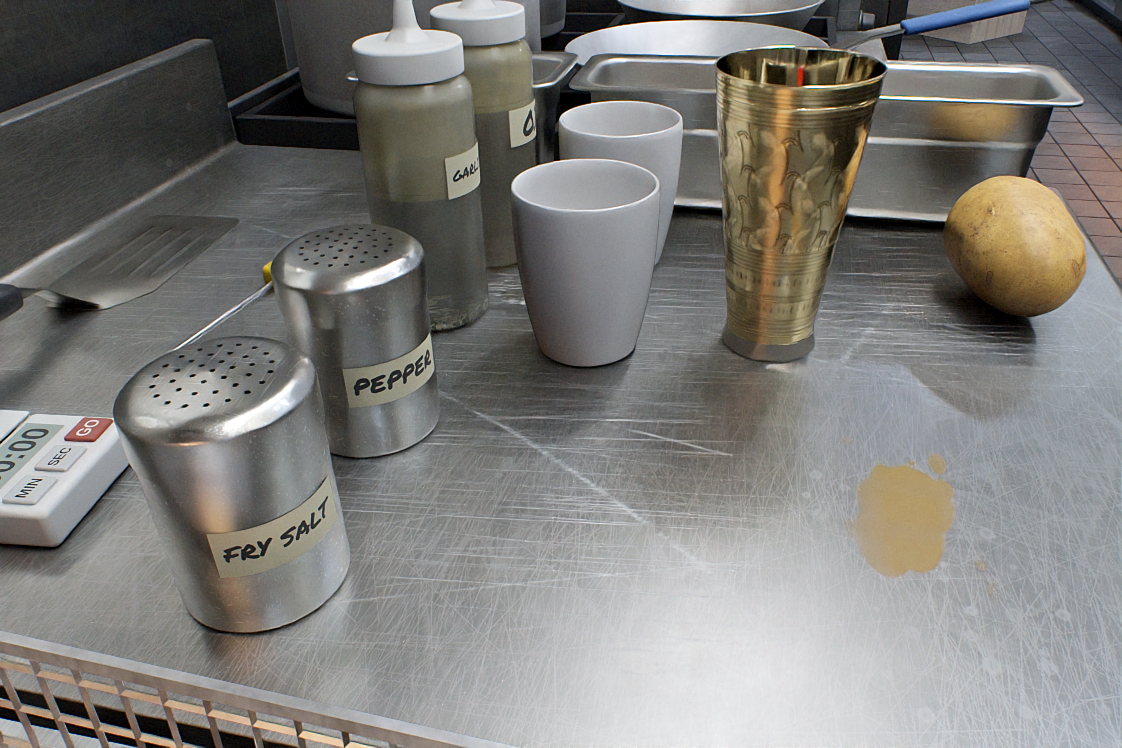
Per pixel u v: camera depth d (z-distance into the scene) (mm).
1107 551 378
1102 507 401
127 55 923
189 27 1015
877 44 1206
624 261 469
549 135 729
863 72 466
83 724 233
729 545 387
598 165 515
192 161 820
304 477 332
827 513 402
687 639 344
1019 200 530
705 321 555
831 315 558
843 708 316
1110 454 433
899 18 2348
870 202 663
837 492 414
